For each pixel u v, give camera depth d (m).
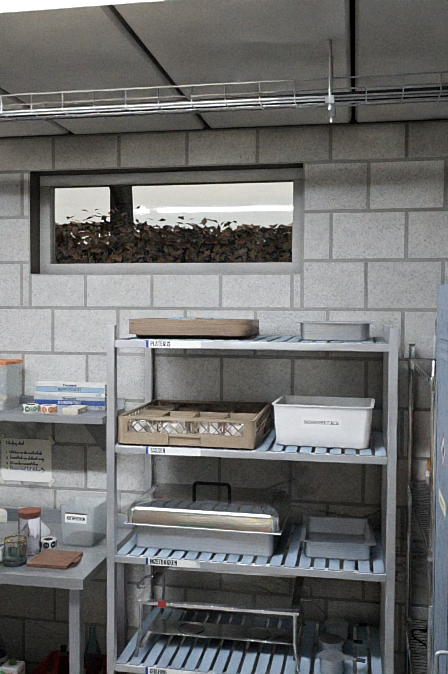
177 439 2.517
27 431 3.169
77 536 2.899
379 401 2.884
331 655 2.536
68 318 3.119
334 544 2.526
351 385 2.903
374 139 2.855
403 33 1.932
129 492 3.094
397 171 2.843
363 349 2.387
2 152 3.150
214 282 2.995
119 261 6.554
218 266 3.089
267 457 2.459
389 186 2.851
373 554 2.585
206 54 2.101
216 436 2.483
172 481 3.055
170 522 2.591
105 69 2.233
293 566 2.460
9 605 3.214
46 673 2.965
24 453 3.174
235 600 3.021
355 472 2.912
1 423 3.191
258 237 6.378
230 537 2.573
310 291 2.922
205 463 3.026
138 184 3.155
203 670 2.535
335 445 2.507
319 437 2.518
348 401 2.741
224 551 2.579
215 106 2.135
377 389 2.885
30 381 3.160
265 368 2.966
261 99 2.033
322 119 2.814
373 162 2.861
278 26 1.890
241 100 2.043
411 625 2.836
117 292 3.073
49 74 2.284
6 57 2.131
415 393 2.858
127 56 2.117
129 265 3.162
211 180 3.082
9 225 3.155
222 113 2.735
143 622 2.919
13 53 2.097
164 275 3.032
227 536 2.575
